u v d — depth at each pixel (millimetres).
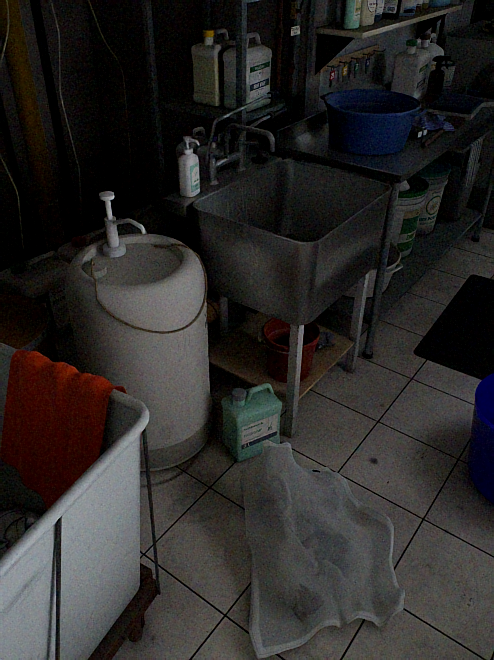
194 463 2155
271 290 1915
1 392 1504
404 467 2142
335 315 2950
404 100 2411
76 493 1064
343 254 1944
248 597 1734
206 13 2618
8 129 2694
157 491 2050
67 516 1092
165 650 1608
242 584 1767
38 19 2523
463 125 2631
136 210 3169
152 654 1600
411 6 2688
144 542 1884
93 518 1188
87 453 1347
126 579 1457
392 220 2270
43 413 1391
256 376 2295
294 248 1759
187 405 2015
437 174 3033
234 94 2417
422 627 1663
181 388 1952
